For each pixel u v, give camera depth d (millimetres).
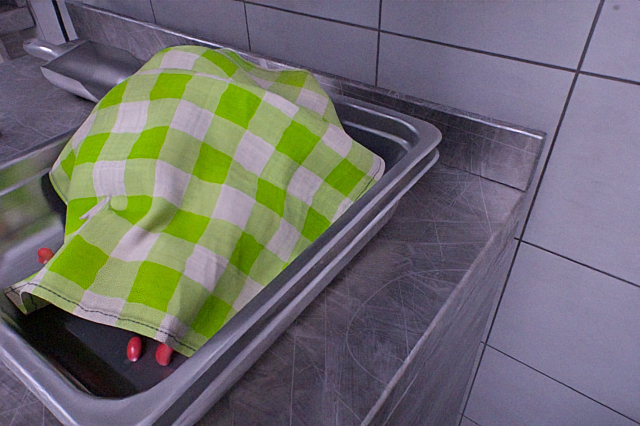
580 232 497
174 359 303
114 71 653
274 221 333
